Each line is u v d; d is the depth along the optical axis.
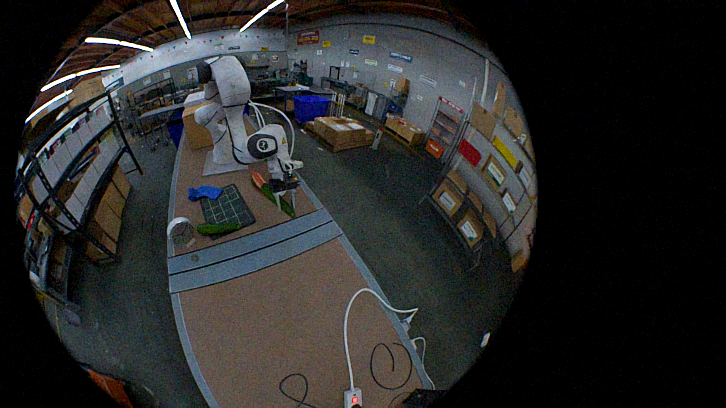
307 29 5.775
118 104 4.480
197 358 0.301
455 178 1.265
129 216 1.752
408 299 1.026
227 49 7.480
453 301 0.777
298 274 0.548
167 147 3.132
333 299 0.473
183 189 0.863
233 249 0.620
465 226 1.107
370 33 3.200
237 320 0.425
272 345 0.366
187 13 2.858
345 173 2.370
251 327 0.411
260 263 0.581
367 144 3.060
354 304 0.449
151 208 1.875
